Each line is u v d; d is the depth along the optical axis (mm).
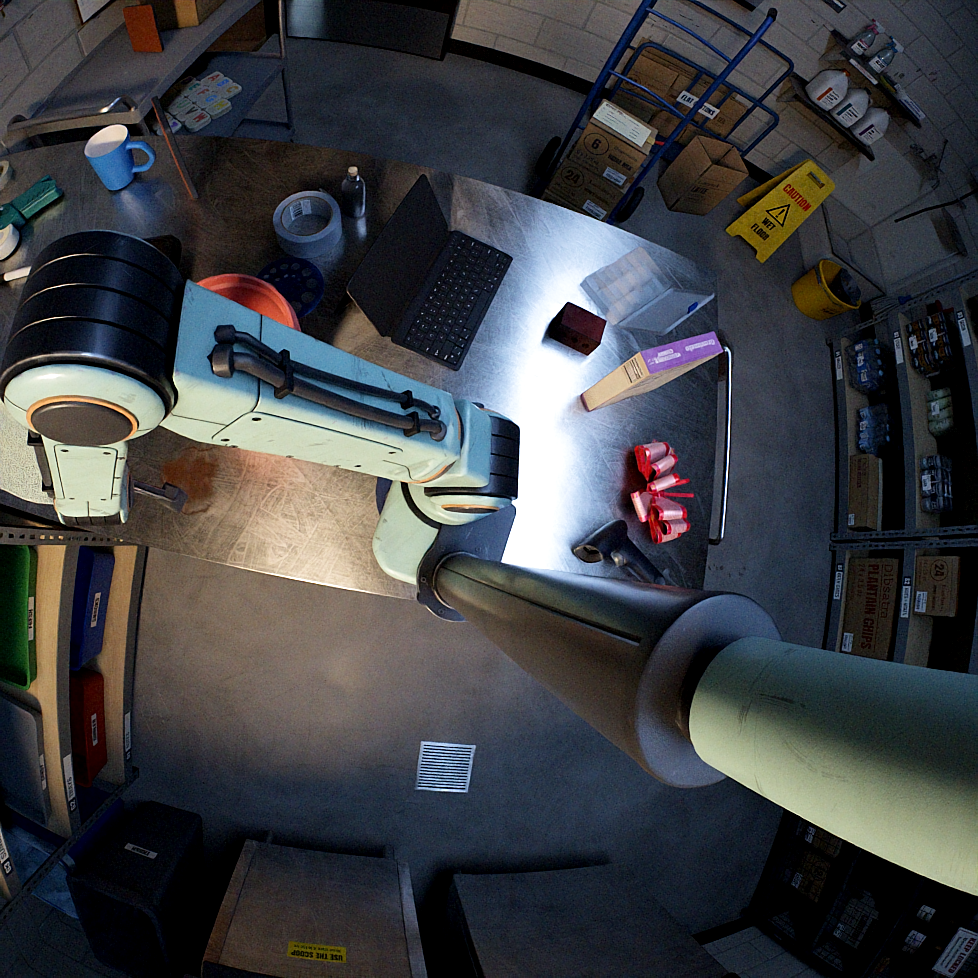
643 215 1966
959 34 571
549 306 746
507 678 1562
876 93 1305
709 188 1833
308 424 191
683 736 96
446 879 1408
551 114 1910
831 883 1483
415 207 612
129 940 687
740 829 1776
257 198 629
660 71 1683
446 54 1801
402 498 468
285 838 1280
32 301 88
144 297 114
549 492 710
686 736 94
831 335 2280
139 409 123
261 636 1359
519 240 747
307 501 614
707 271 861
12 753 662
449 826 1442
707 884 1701
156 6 504
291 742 1340
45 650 755
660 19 1406
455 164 1727
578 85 1940
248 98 1009
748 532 1915
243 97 1004
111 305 103
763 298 2129
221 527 577
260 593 1375
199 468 575
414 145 1687
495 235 735
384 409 230
